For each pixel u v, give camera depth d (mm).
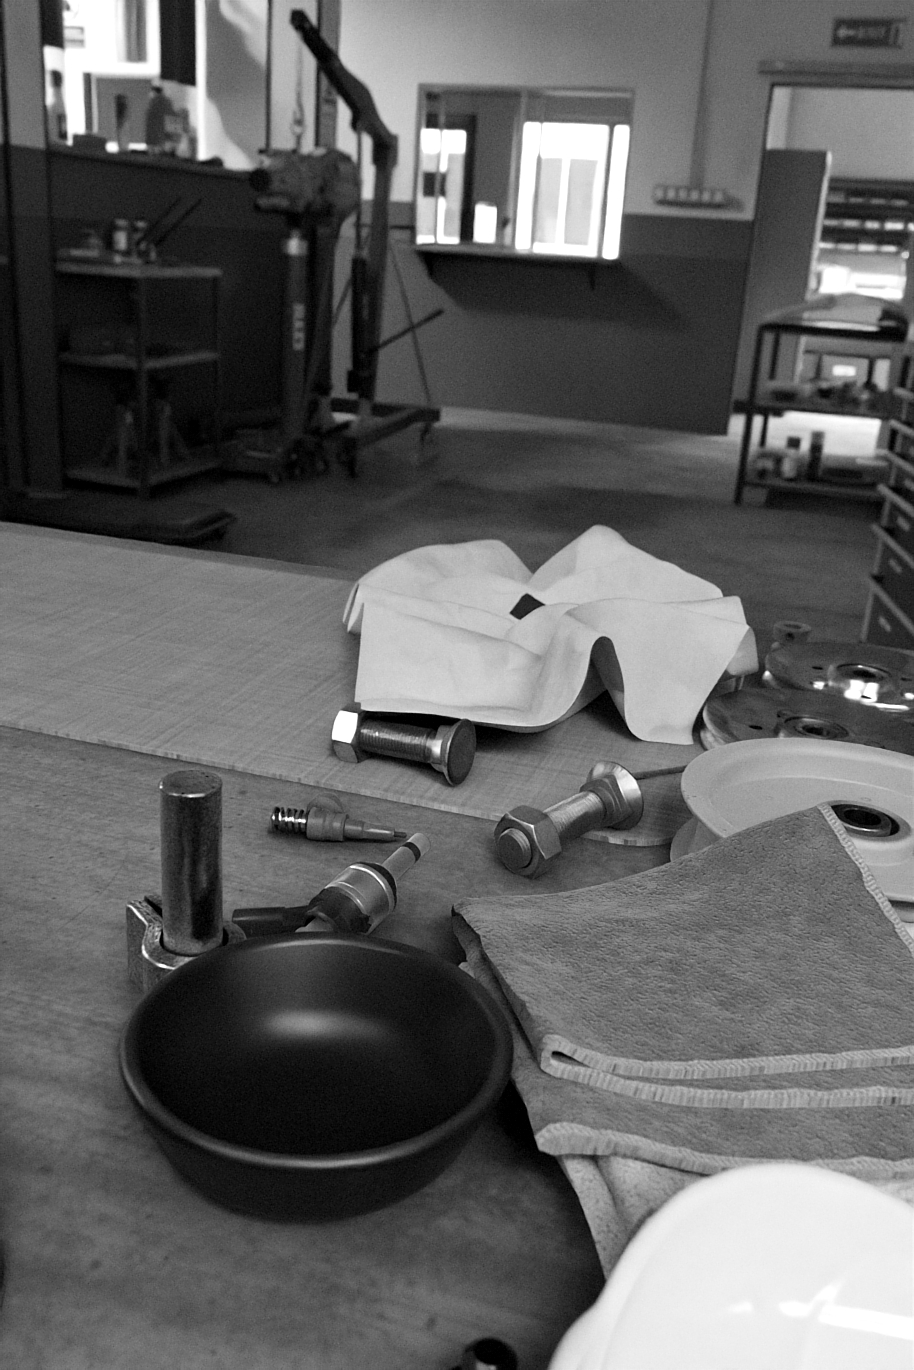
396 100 8020
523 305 8169
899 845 425
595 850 462
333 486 5630
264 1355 246
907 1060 306
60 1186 286
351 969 327
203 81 8366
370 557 4427
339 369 8691
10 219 4504
